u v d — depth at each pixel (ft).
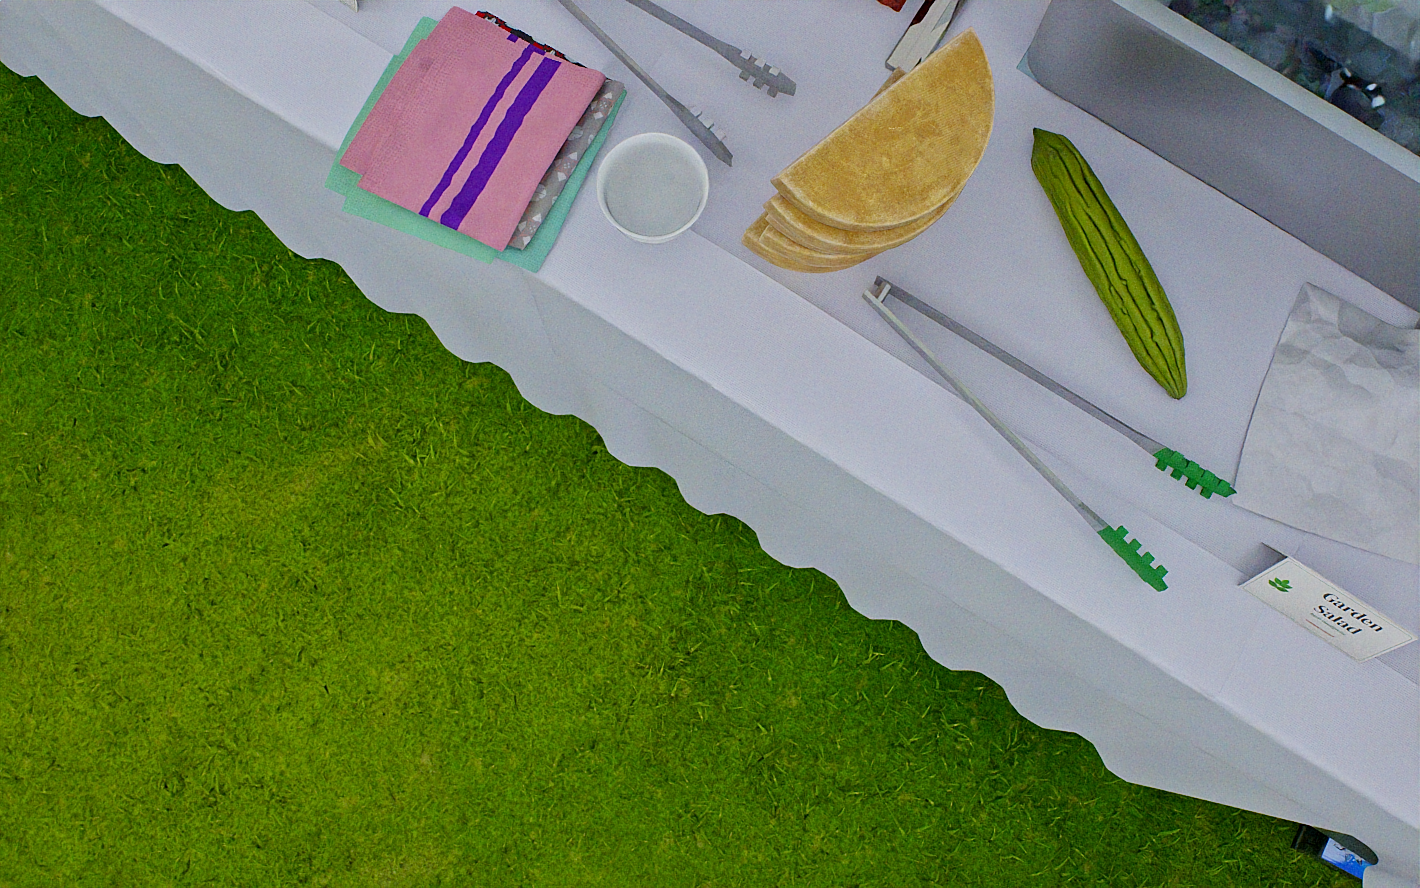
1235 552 2.577
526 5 2.793
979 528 2.585
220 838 4.862
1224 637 2.546
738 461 3.284
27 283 5.269
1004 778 4.884
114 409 5.171
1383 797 2.489
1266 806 3.574
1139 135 2.698
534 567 5.060
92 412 5.146
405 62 2.741
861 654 5.002
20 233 5.310
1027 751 4.935
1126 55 2.466
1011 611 2.948
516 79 2.713
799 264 2.622
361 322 5.242
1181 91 2.464
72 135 5.392
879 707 4.965
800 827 4.881
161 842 4.858
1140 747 4.257
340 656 4.993
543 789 4.889
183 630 4.987
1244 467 2.596
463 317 4.472
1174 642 2.544
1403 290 2.620
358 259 4.523
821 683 4.981
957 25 2.788
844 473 2.650
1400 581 2.567
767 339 2.656
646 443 4.553
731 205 2.709
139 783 4.898
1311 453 2.595
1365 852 4.307
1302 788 2.845
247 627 5.012
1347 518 2.582
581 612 5.029
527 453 5.144
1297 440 2.596
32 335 5.228
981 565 2.673
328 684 4.973
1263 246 2.698
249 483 5.118
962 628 4.166
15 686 4.964
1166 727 3.214
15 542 5.068
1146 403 2.634
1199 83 2.406
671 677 4.981
